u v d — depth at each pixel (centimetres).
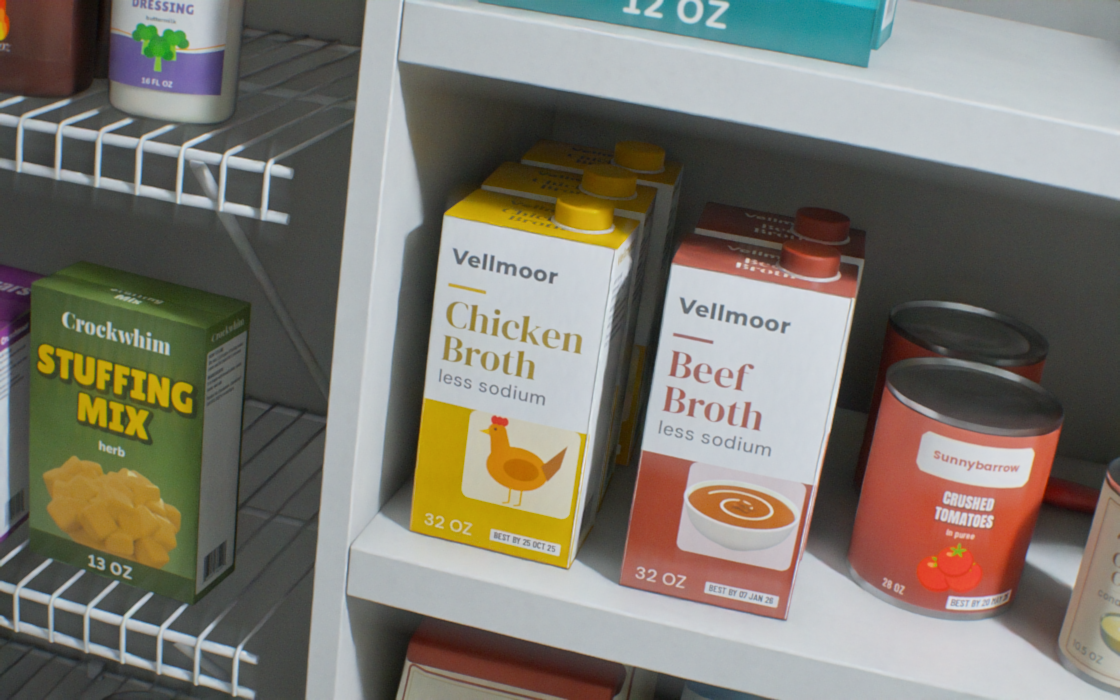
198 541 96.9
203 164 86.1
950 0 107.3
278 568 134.8
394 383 89.9
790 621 86.2
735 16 76.6
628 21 77.6
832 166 112.9
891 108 73.2
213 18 85.8
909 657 84.1
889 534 88.8
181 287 97.2
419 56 77.8
